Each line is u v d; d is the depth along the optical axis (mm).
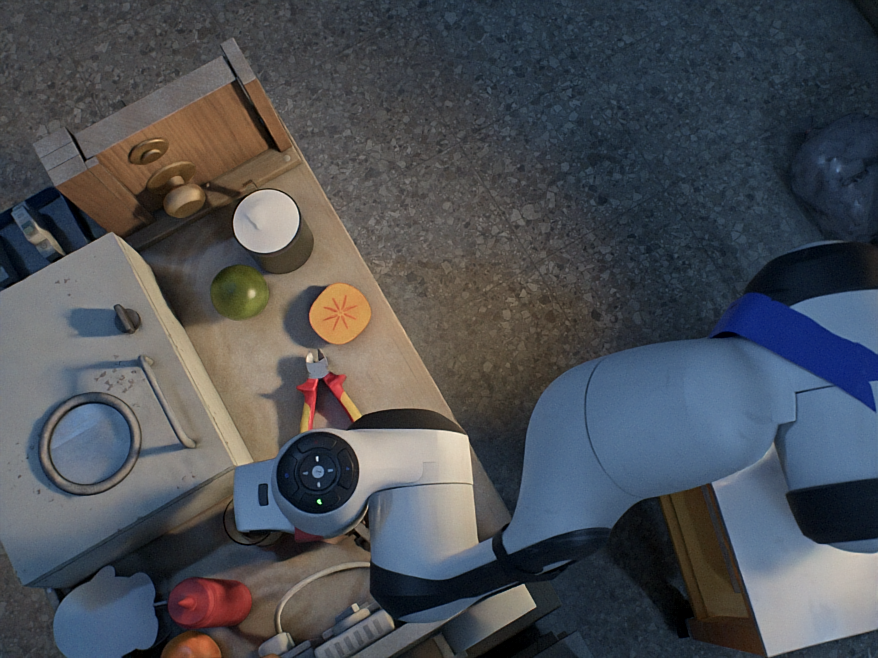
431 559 969
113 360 1314
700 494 1897
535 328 2207
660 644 2053
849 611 1355
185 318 1458
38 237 1425
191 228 1487
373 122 2333
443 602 962
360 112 2340
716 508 1420
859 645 2034
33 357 1320
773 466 1400
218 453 1280
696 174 2265
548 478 852
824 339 775
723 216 2241
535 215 2264
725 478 1400
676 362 781
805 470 780
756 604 1362
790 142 2270
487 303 2225
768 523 1384
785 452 797
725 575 1864
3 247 1487
